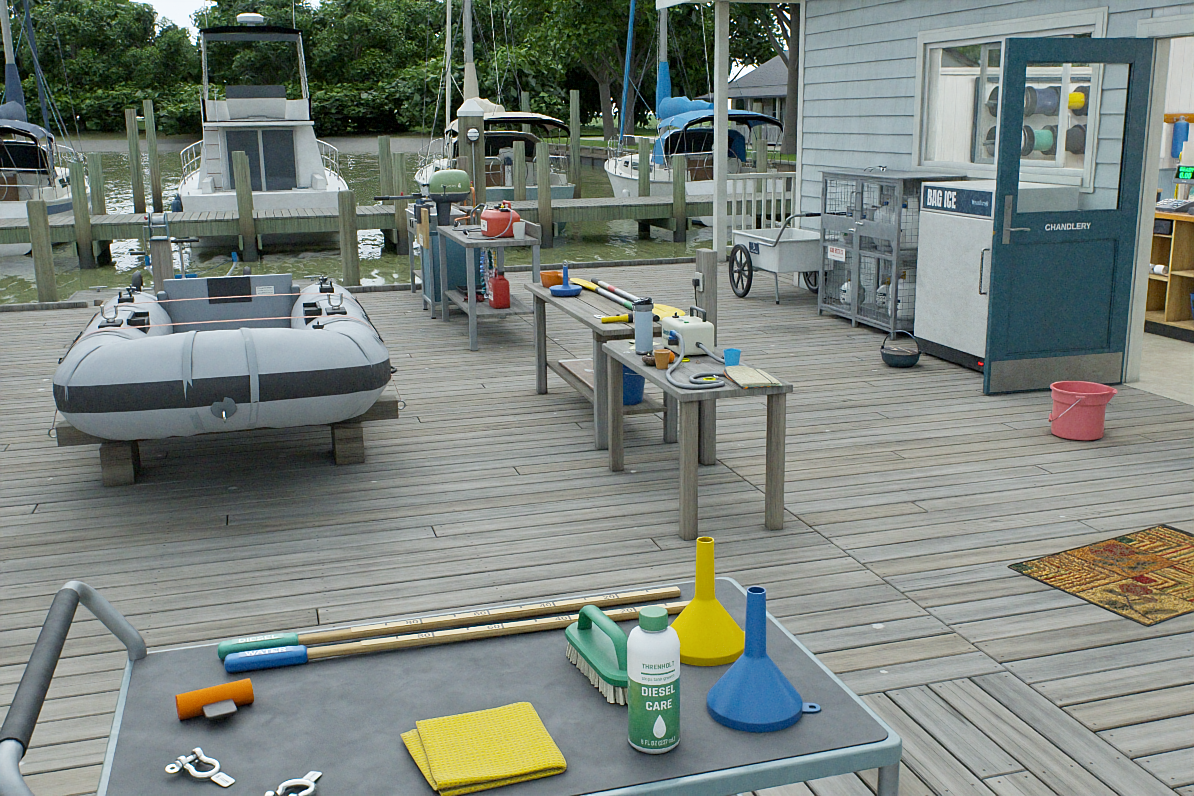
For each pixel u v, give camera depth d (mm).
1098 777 3022
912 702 3411
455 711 1474
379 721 1452
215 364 4617
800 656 1610
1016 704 3392
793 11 44341
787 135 45545
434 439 6274
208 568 4510
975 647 3757
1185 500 5132
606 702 1491
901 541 4690
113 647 3841
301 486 5503
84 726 3341
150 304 6555
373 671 1584
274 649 1602
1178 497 5173
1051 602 4090
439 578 4381
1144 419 6476
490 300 8944
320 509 5173
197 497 5367
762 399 7050
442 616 1718
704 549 1598
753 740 1396
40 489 5509
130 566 4539
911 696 3446
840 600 4131
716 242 13602
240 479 5619
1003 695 3445
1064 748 3155
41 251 13850
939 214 7880
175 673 1586
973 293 7575
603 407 5991
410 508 5170
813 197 11180
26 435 6471
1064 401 6064
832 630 3892
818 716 1449
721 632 1600
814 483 5440
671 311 6022
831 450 5965
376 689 1534
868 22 9923
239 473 5716
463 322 9841
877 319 9247
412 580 4370
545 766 1323
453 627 1717
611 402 5580
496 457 5924
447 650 1643
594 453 5975
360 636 1672
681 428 4647
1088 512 4996
